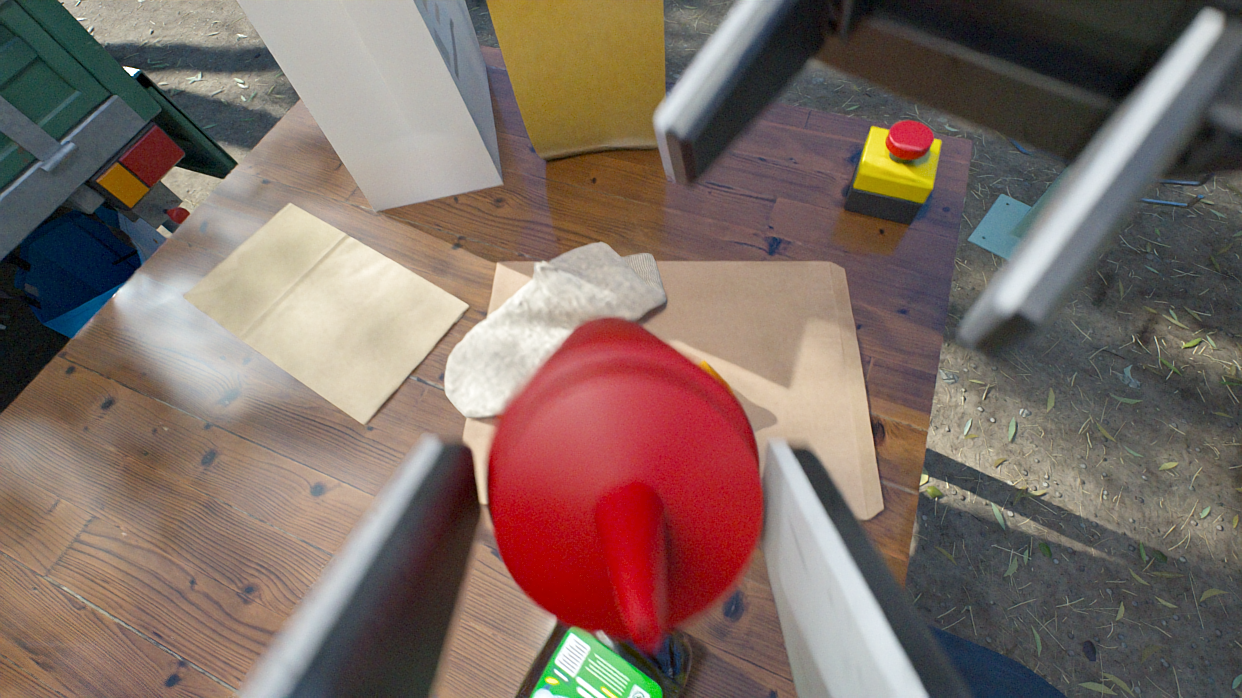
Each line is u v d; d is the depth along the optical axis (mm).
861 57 145
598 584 91
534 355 500
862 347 494
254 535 455
